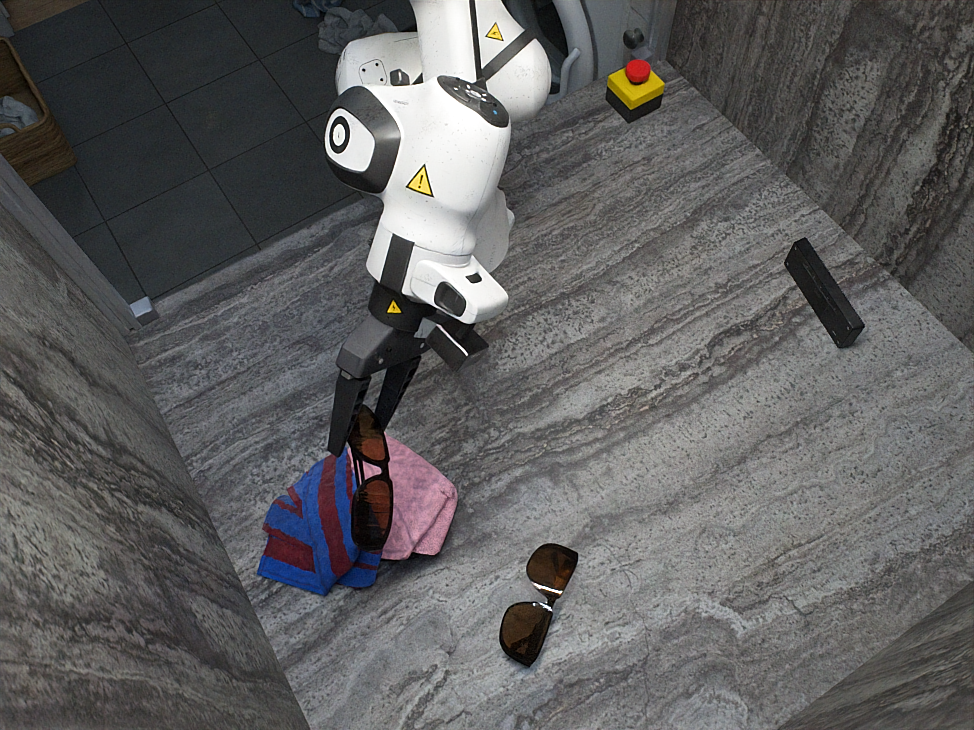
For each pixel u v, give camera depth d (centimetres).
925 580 100.8
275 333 120.7
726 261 123.5
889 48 101.3
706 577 102.0
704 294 120.9
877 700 70.8
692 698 95.6
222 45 267.7
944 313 115.7
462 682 97.4
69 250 103.6
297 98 255.5
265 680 87.6
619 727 94.5
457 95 66.4
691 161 132.6
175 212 236.5
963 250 107.1
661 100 136.7
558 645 98.9
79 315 99.7
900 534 103.5
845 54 107.8
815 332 117.3
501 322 120.1
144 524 76.1
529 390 114.8
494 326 119.8
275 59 263.8
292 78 259.6
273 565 103.7
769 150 131.1
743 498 106.4
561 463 109.6
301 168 242.3
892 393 112.5
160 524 81.6
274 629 101.1
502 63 91.3
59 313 90.3
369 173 69.3
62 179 243.8
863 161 114.5
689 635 98.9
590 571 102.8
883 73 104.0
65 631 47.8
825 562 102.3
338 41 260.1
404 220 68.9
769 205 128.0
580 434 111.4
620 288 122.0
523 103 94.1
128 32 272.3
